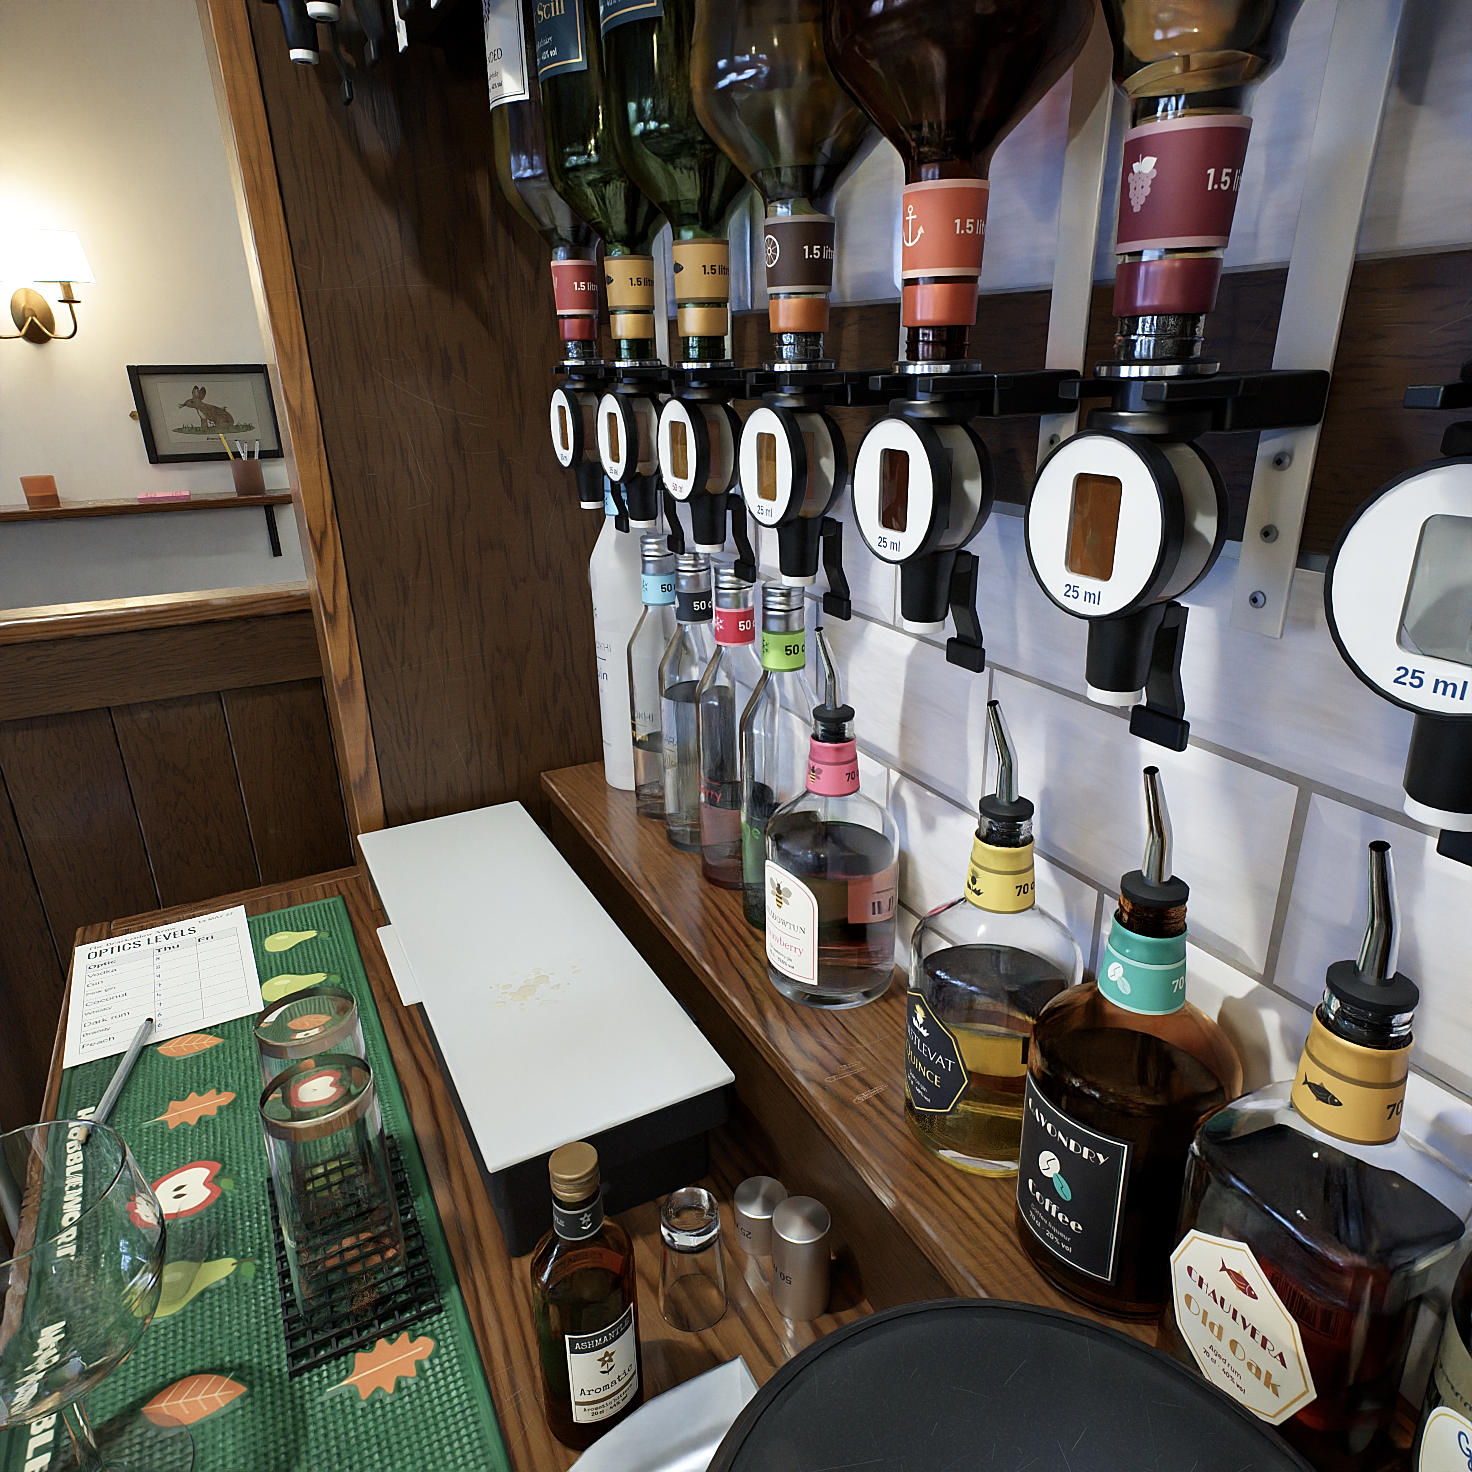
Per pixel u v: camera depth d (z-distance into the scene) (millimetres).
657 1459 538
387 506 962
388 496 960
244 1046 873
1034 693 579
